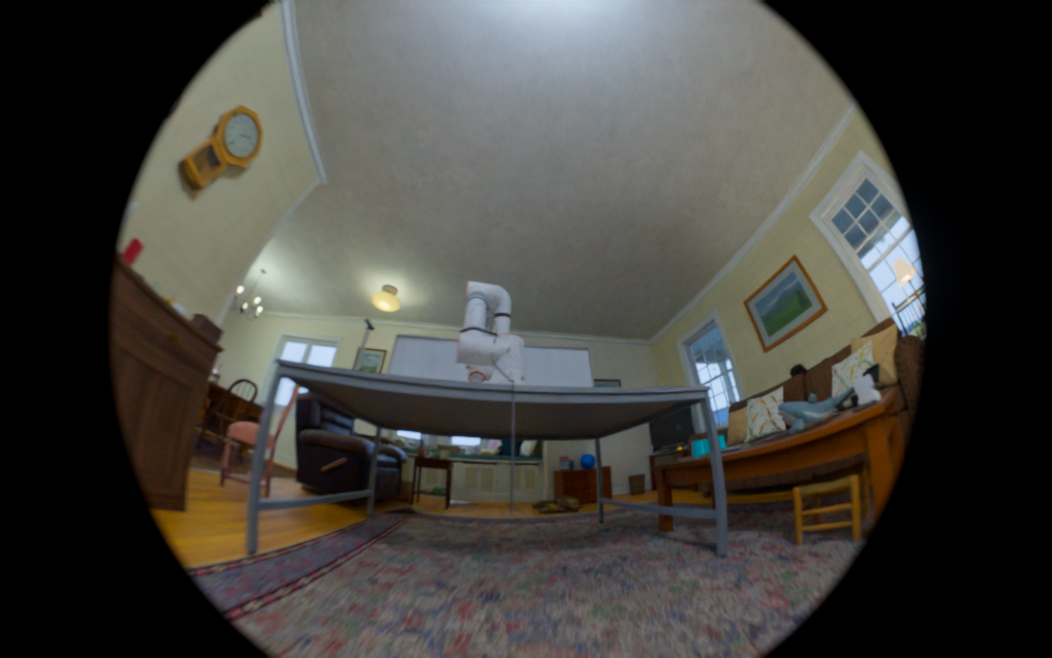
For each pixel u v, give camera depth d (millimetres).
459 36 950
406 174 1863
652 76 1099
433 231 2442
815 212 1303
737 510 1080
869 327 845
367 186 1911
